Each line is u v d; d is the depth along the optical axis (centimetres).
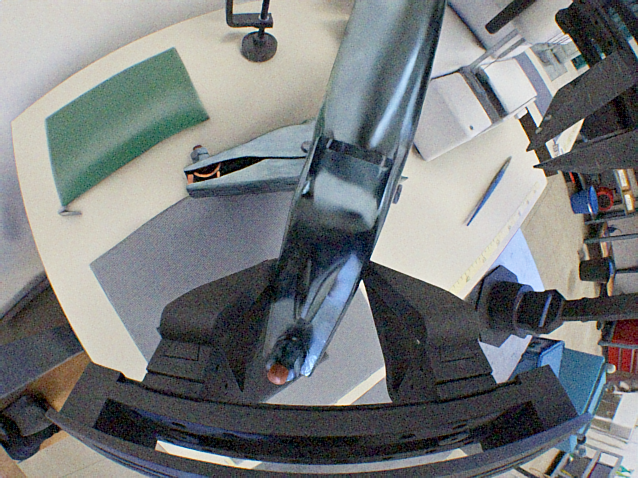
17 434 30.4
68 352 28.3
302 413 5.5
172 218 23.4
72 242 19.8
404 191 31.5
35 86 19.1
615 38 5.6
